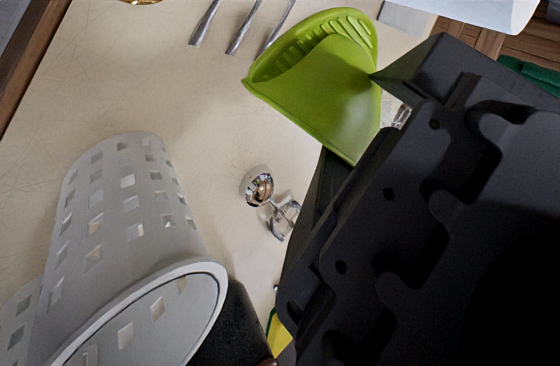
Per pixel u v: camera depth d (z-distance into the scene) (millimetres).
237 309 355
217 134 310
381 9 468
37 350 123
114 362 165
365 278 55
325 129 121
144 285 130
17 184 199
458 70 76
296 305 67
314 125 120
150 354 171
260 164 377
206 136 301
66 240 162
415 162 58
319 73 135
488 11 227
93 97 215
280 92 128
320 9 367
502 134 51
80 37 198
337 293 55
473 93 59
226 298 362
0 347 190
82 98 210
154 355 170
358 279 55
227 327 334
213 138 308
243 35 288
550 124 50
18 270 215
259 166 372
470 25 2089
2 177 192
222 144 320
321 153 129
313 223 76
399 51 575
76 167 213
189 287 191
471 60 76
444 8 266
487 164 53
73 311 128
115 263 143
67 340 114
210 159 314
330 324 54
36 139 198
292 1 314
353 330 53
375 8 460
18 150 193
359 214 58
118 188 185
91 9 198
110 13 206
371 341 51
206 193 325
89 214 170
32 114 193
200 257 154
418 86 77
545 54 1726
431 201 51
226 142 323
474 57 76
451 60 77
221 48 281
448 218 50
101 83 216
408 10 530
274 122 371
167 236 161
